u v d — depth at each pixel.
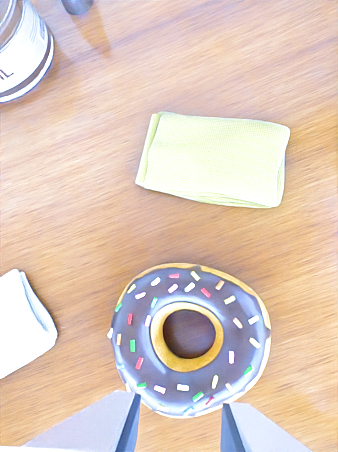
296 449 0.072
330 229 0.240
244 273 0.242
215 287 0.207
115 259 0.260
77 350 0.248
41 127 0.299
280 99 0.269
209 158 0.249
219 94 0.279
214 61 0.287
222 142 0.252
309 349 0.224
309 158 0.254
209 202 0.256
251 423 0.083
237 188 0.242
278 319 0.231
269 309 0.233
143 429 0.229
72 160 0.286
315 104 0.263
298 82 0.270
